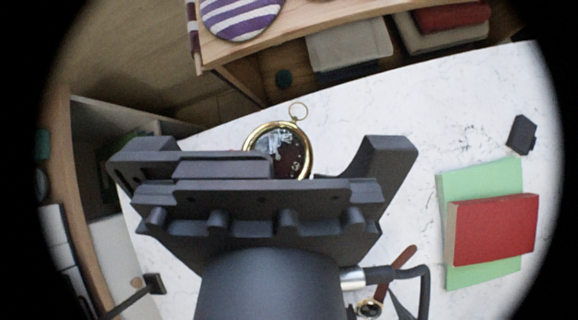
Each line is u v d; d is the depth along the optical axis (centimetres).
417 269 7.4
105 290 34.7
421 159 29.9
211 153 5.6
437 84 29.1
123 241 45.0
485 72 27.5
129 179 5.7
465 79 28.2
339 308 5.2
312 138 32.8
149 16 48.2
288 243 5.5
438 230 29.6
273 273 5.0
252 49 31.5
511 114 26.8
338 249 6.1
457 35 46.4
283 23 29.3
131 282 41.7
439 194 28.9
